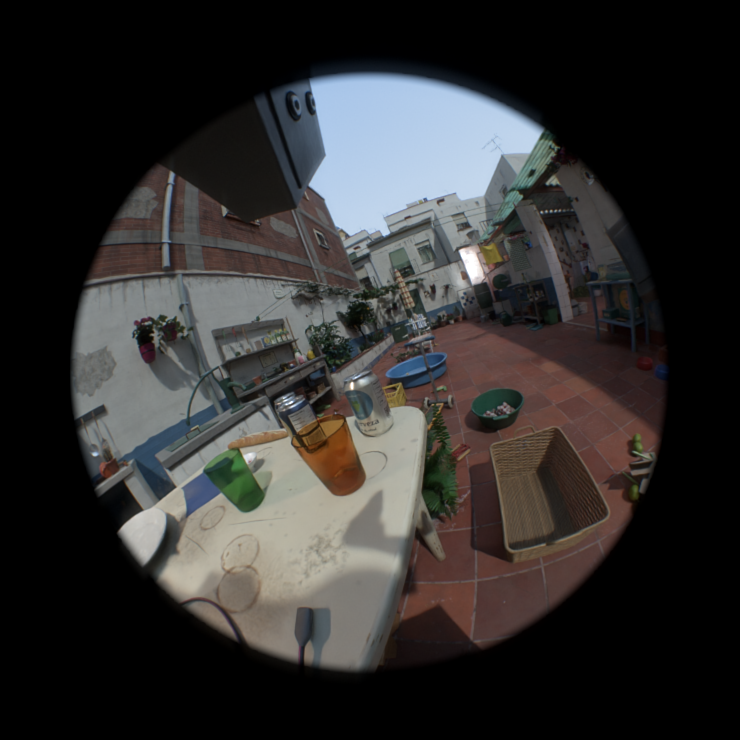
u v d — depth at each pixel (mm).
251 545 153
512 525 485
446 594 347
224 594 74
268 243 3251
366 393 320
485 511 628
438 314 8163
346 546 142
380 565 113
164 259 1196
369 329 7490
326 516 190
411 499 181
